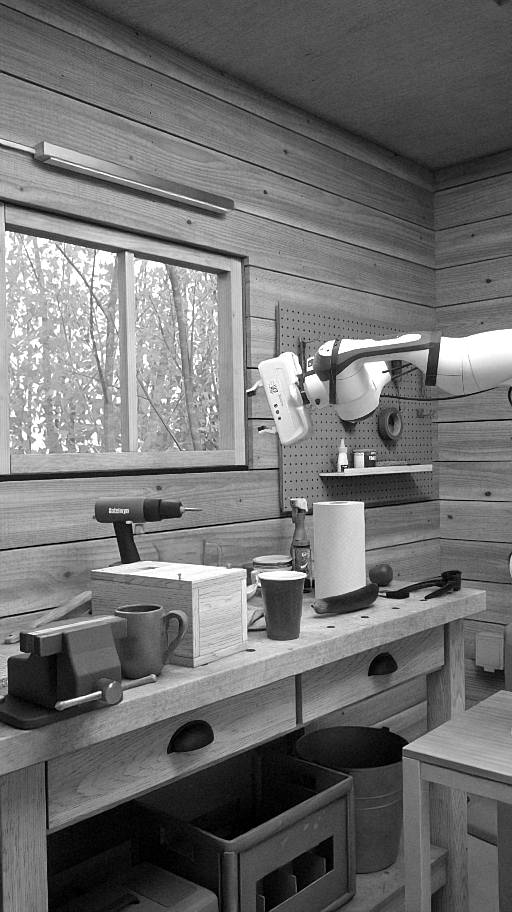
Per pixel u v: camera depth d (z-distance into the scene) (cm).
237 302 229.5
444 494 305.4
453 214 301.0
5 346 175.2
